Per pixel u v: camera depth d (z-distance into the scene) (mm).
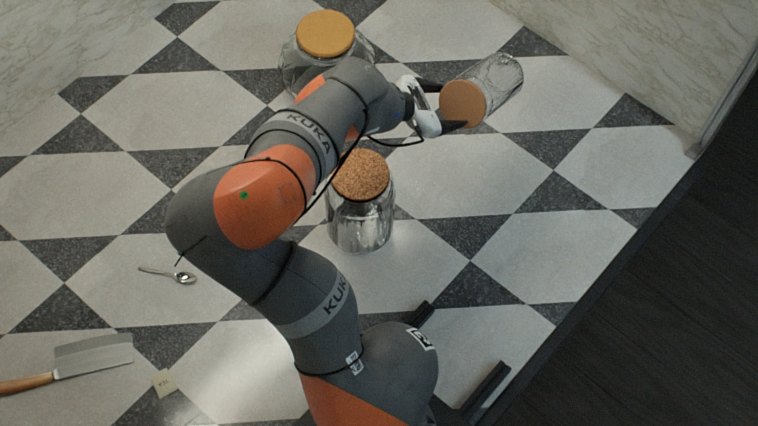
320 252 2127
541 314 2066
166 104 2309
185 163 2230
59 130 2267
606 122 2310
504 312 2067
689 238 2988
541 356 2023
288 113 1513
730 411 2724
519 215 2182
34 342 2012
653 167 2252
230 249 1332
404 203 2191
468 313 2064
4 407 1944
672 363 2789
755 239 2991
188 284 2083
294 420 1943
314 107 1532
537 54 2405
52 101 2306
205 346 2015
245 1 2468
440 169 2237
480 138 2280
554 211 2189
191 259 1389
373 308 2065
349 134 1655
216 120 2289
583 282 2105
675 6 2036
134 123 2280
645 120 2315
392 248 2135
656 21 2107
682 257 2956
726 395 2746
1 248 2115
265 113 2302
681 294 2896
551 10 2331
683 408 2725
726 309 2875
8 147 2241
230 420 1941
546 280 2105
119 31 2358
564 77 2372
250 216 1293
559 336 2046
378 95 1618
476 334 2041
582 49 2354
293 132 1453
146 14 2401
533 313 2067
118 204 2174
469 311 2066
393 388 1493
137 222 2153
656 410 2720
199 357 2003
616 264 2131
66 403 1950
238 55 2384
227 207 1295
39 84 2245
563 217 2182
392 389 1492
